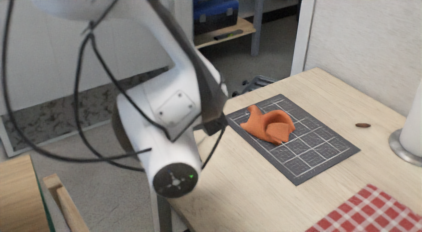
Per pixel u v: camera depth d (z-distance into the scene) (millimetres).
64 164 1959
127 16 512
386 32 1077
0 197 825
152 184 577
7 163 907
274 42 3129
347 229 778
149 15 518
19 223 773
